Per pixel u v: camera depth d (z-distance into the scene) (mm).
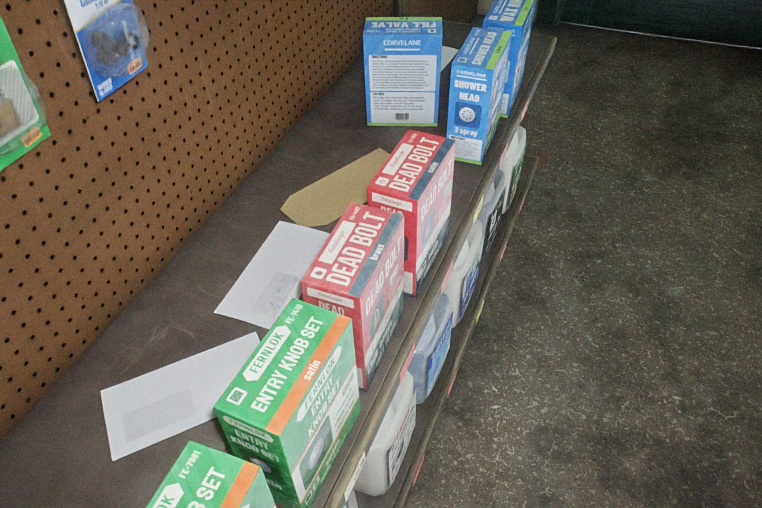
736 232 1658
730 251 1608
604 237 1659
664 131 2007
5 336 731
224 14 950
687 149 1933
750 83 2200
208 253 993
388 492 1073
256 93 1093
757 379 1331
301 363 596
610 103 2139
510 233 1565
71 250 788
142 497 708
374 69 1154
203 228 1037
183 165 954
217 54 960
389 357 836
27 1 644
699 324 1440
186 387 808
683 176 1837
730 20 2321
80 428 774
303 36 1197
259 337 867
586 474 1189
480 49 1052
